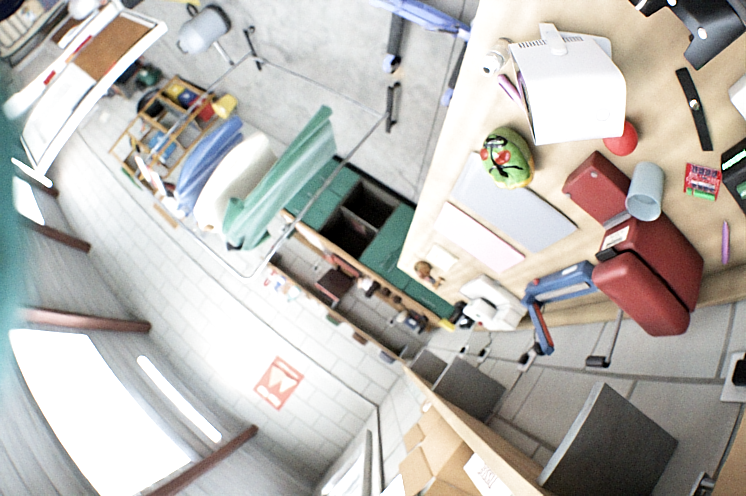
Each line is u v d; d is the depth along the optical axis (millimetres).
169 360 3610
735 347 263
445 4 1140
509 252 932
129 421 1982
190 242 3929
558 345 932
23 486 652
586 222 597
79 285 3052
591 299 829
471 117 584
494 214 813
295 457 3289
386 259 3127
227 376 3524
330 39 1818
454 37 1297
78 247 3698
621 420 307
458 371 1105
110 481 1272
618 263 403
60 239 3282
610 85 225
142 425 2079
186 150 4238
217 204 1825
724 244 307
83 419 1535
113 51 1471
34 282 2171
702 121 226
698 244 375
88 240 3994
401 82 1850
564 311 994
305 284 3775
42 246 2788
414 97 1911
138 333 3479
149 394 2585
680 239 390
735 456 120
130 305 3738
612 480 285
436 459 659
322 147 2051
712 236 334
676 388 364
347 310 3695
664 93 255
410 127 2239
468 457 606
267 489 2532
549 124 289
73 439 1293
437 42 1390
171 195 1964
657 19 184
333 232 3711
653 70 244
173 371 3402
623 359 577
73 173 4342
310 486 3079
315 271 3795
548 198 630
